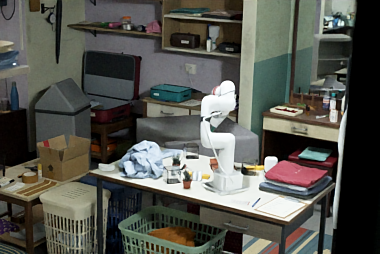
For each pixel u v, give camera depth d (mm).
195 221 3970
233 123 4820
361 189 853
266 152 5254
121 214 4457
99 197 3692
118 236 4290
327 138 4867
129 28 5891
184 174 3437
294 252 4391
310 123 4916
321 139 4915
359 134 839
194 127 4947
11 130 5882
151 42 6082
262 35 4908
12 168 4510
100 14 6335
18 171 4452
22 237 4178
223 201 3264
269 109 5199
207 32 5730
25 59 5884
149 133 4889
